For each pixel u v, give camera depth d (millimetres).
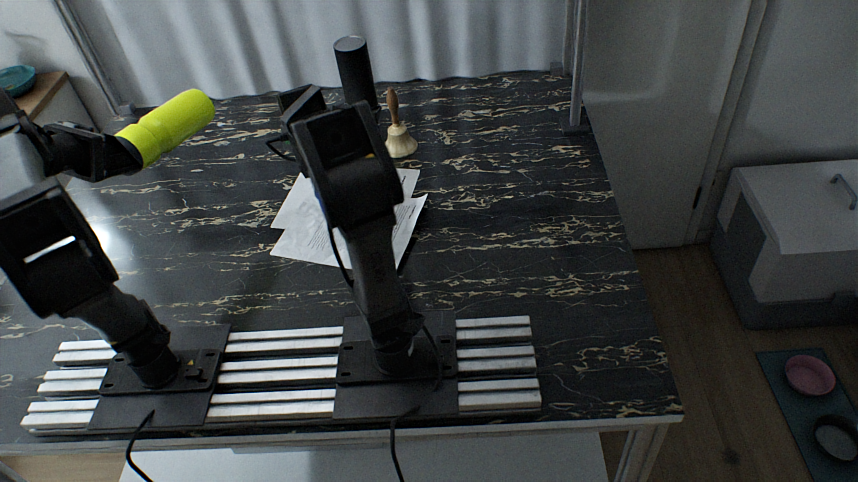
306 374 940
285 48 1546
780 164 1886
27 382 1030
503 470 1457
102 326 766
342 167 634
